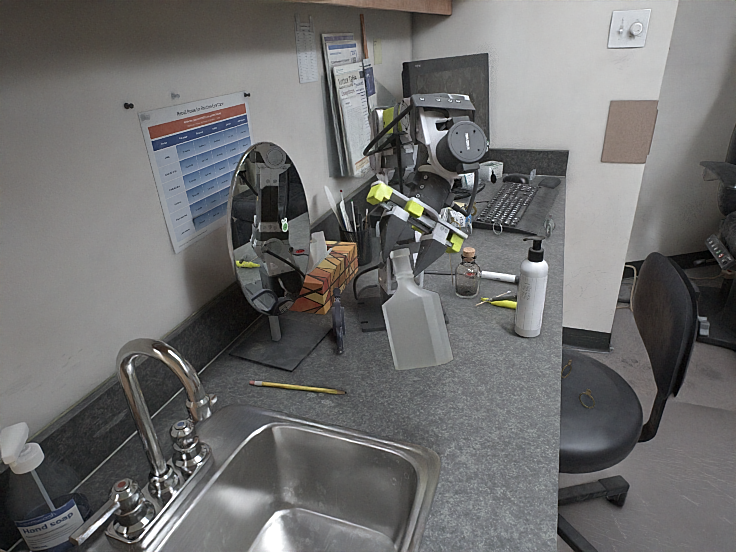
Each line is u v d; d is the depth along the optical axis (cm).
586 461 101.7
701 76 238.0
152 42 71.8
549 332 94.3
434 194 68.3
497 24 178.4
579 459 101.6
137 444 72.7
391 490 71.6
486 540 56.5
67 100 60.5
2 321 56.1
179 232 81.3
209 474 66.8
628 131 178.3
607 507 148.4
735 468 159.1
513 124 191.5
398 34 174.9
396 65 176.7
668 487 153.8
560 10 169.9
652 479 156.7
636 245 274.3
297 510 78.0
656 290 103.6
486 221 144.9
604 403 111.8
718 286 268.2
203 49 82.0
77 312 65.2
